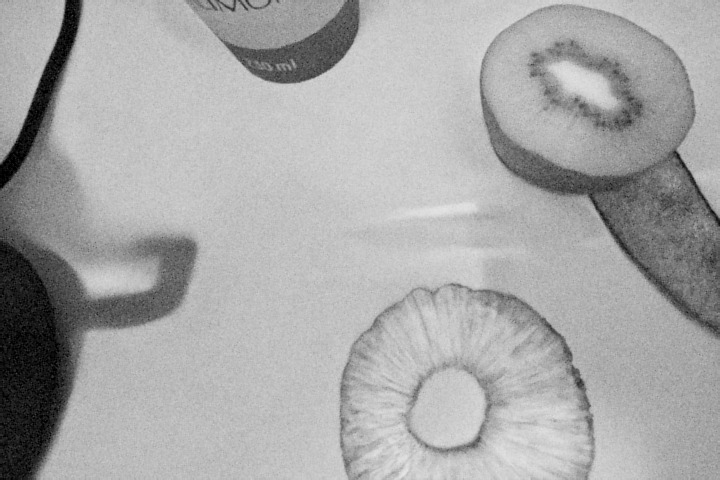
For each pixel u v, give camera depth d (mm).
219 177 187
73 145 204
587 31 139
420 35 192
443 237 164
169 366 166
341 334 159
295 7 155
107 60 216
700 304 139
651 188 150
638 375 141
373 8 200
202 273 175
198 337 168
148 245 183
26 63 224
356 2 184
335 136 184
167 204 187
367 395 148
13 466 150
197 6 156
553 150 128
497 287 156
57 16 231
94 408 166
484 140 173
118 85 210
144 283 178
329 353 158
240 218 180
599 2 183
